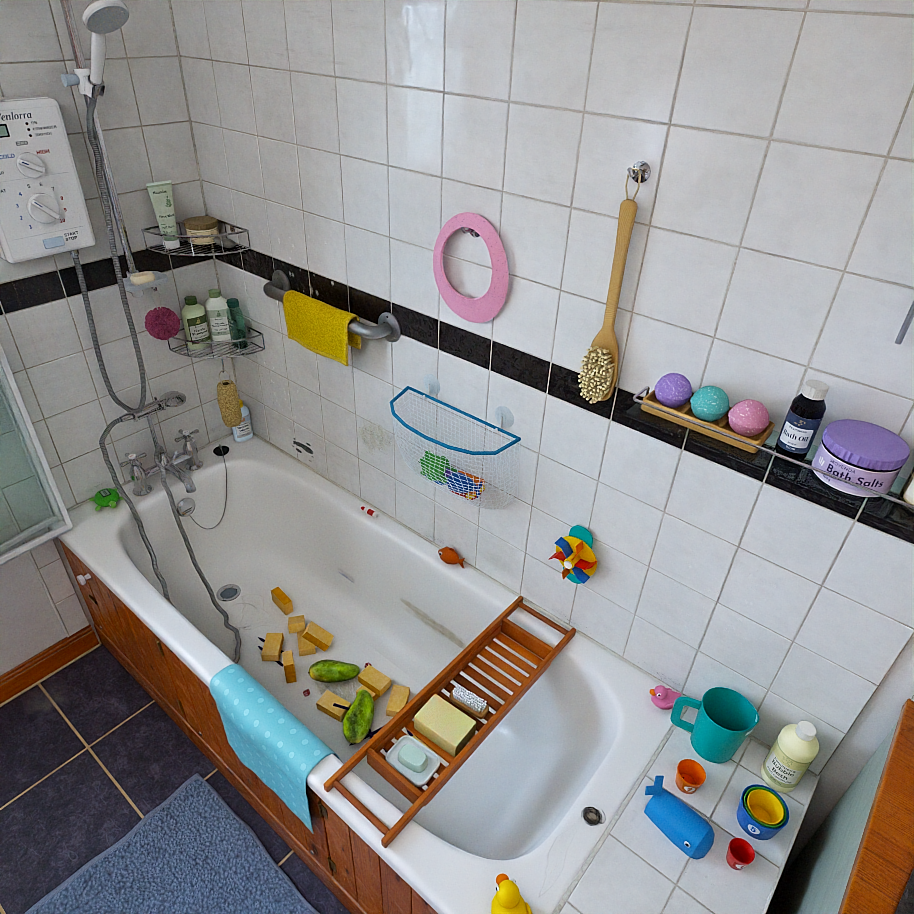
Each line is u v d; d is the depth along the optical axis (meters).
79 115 1.567
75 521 1.911
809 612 1.202
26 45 1.433
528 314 1.322
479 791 1.664
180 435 2.152
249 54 1.518
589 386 1.252
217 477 2.168
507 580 1.741
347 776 1.319
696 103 0.960
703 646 1.400
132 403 1.974
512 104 1.149
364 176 1.450
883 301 0.915
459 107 1.219
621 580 1.472
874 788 1.077
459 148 1.258
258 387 2.158
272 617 2.119
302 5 1.355
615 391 1.269
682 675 1.476
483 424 1.544
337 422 1.942
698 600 1.355
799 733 1.245
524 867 1.192
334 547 2.126
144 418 2.025
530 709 1.743
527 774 1.650
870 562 1.086
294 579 2.254
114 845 1.685
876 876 0.909
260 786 1.649
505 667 1.577
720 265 1.038
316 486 2.087
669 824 1.229
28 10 1.412
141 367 1.805
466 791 1.672
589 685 1.558
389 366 1.676
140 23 1.587
